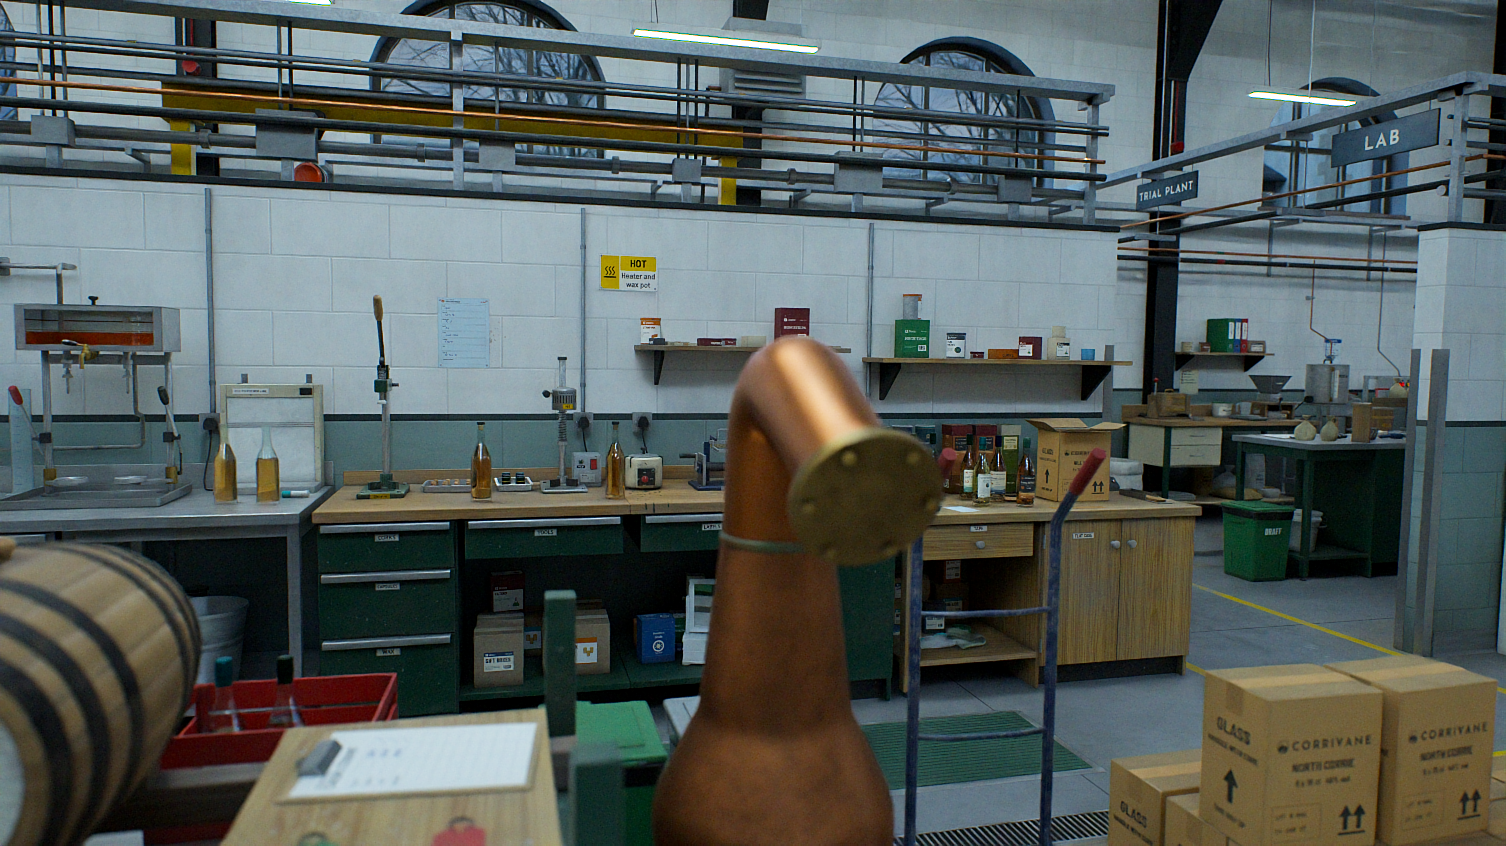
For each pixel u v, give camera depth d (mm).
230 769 1377
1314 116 5333
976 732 3654
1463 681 1971
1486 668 4519
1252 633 5042
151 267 3773
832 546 1126
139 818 1313
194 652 1323
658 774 1992
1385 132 4983
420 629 3464
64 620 1053
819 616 1409
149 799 1314
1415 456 4703
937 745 3524
